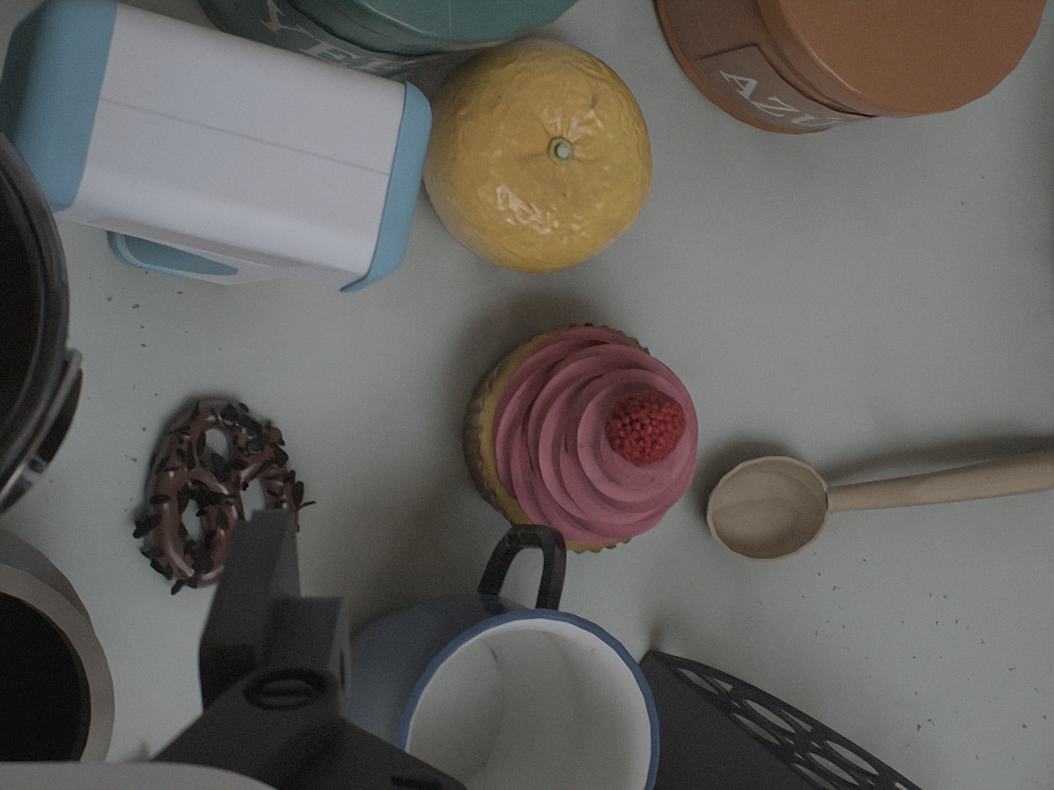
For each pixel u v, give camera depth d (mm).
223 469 575
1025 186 696
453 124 566
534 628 536
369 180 430
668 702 639
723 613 649
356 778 226
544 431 571
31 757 525
